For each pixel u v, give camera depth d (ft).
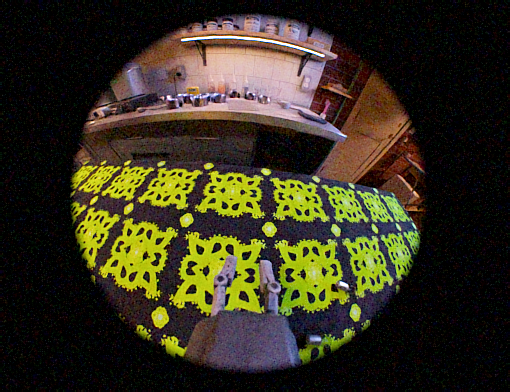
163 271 0.520
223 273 0.298
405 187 3.152
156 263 0.538
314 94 2.330
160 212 0.753
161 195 0.848
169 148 1.887
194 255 0.613
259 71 2.054
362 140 3.132
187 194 0.886
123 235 0.588
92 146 1.632
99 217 0.615
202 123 1.536
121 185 0.855
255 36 1.166
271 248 0.693
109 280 0.396
